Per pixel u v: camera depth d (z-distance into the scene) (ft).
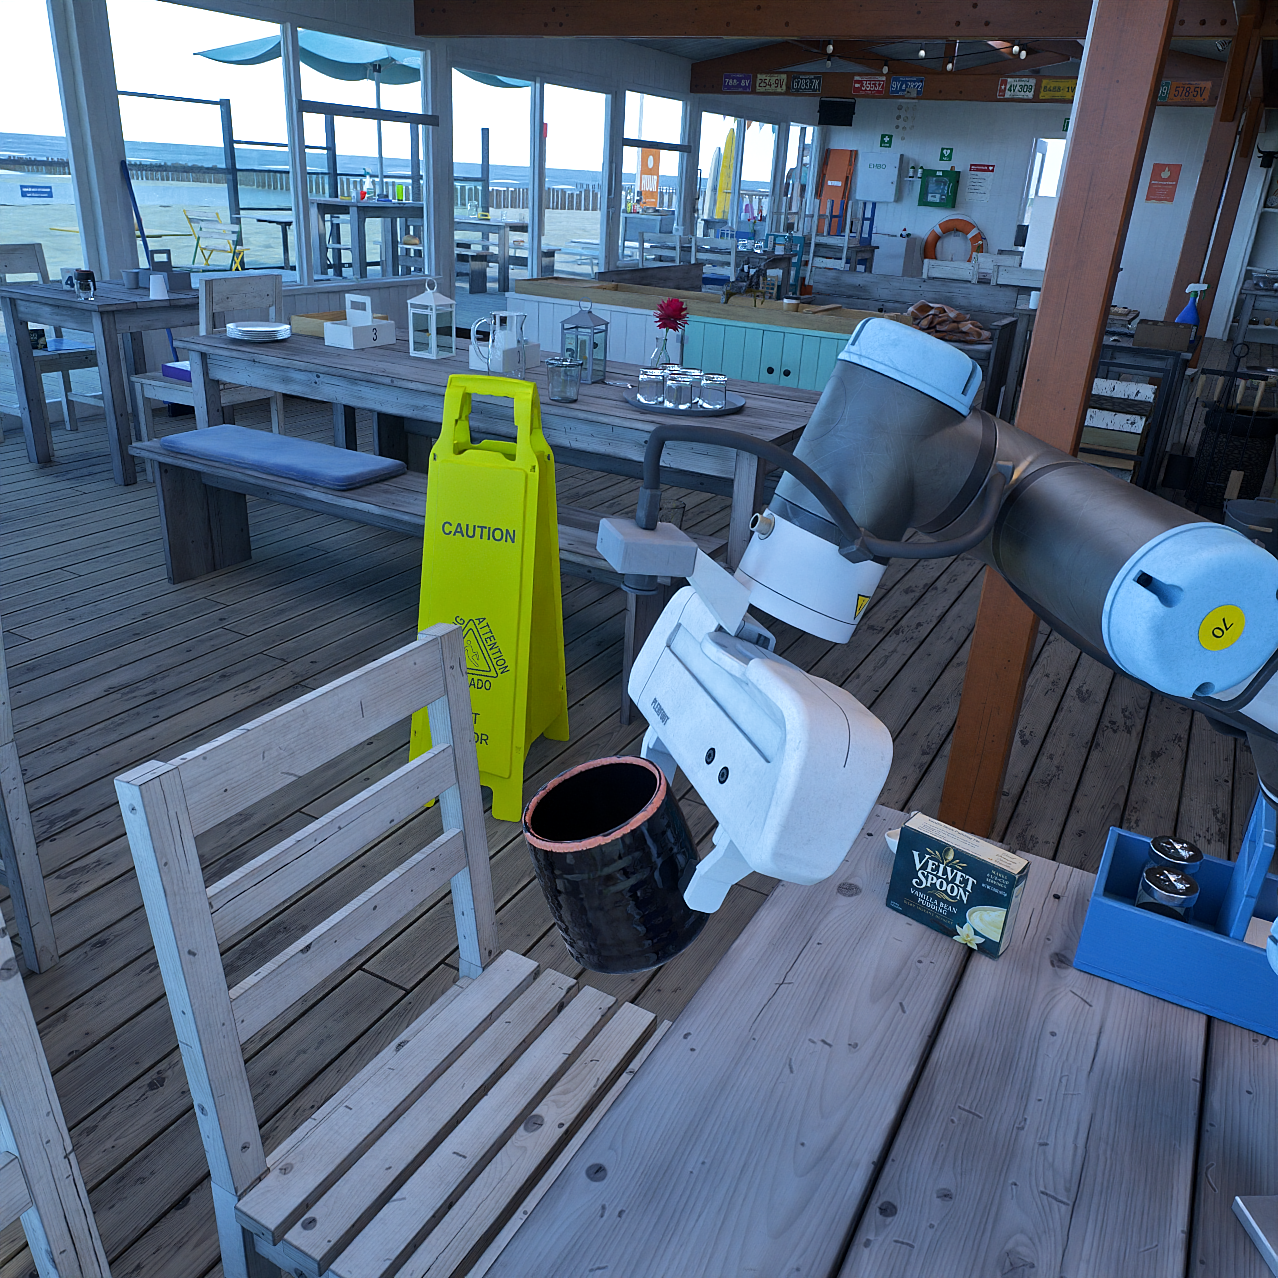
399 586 12.283
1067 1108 2.588
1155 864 3.251
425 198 25.156
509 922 6.943
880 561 1.598
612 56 30.042
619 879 1.622
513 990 4.246
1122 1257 2.232
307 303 22.394
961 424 1.556
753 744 1.555
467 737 4.075
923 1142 2.470
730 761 1.584
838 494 1.545
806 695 1.462
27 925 6.133
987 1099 2.599
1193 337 16.638
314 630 11.013
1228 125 16.972
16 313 15.164
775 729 1.521
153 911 3.023
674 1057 2.657
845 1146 2.441
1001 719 7.774
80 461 16.250
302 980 3.484
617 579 9.671
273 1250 3.402
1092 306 6.619
